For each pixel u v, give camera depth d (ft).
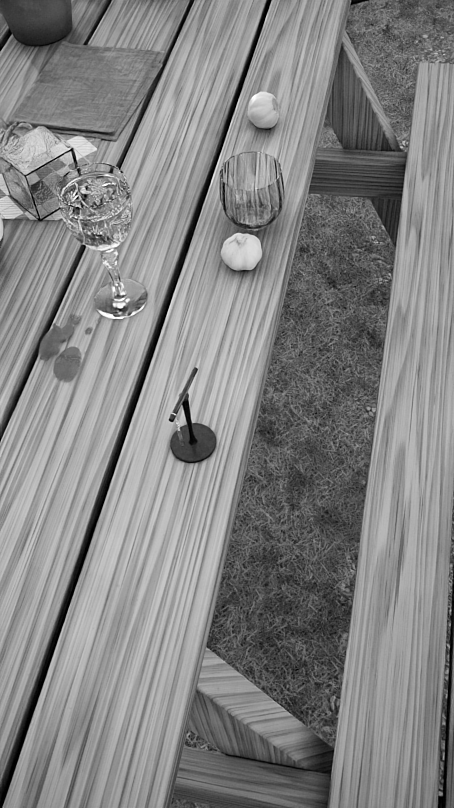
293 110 4.106
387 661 3.411
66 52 4.574
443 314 4.530
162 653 2.491
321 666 4.908
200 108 4.179
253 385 3.081
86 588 2.639
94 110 4.216
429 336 4.444
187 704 2.419
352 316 6.565
